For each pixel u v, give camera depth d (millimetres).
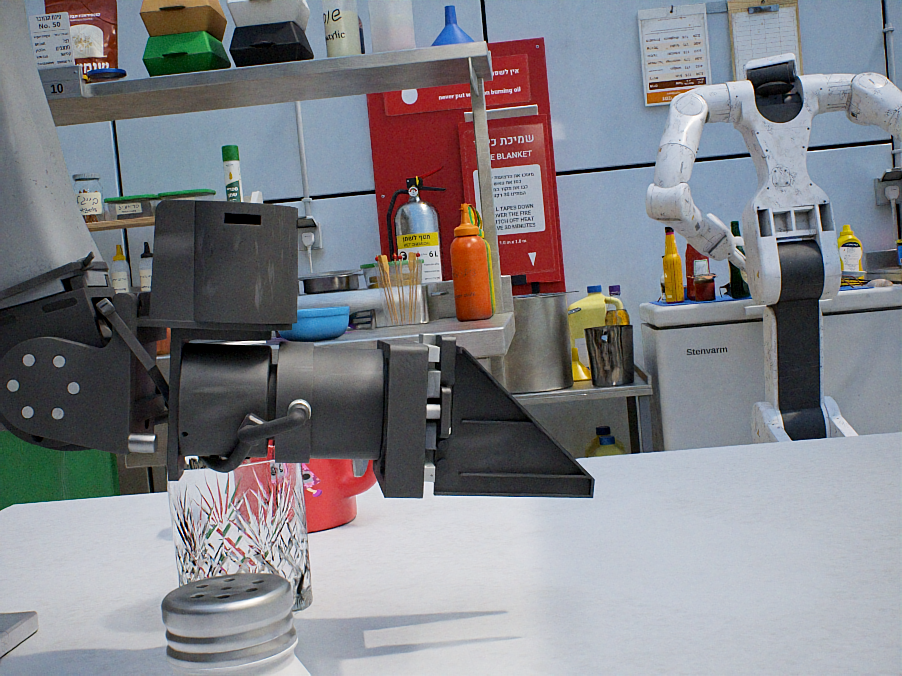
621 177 3845
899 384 3196
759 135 2854
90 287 545
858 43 3764
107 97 1941
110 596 738
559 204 3865
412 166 3876
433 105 3857
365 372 552
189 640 334
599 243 3863
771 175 2847
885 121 2770
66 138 3977
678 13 3782
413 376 527
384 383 550
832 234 2815
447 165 3867
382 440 553
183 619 333
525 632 585
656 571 678
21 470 1645
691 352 3233
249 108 3924
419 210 3711
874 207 3790
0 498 1646
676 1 3800
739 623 569
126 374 526
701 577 657
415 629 608
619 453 3387
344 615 646
